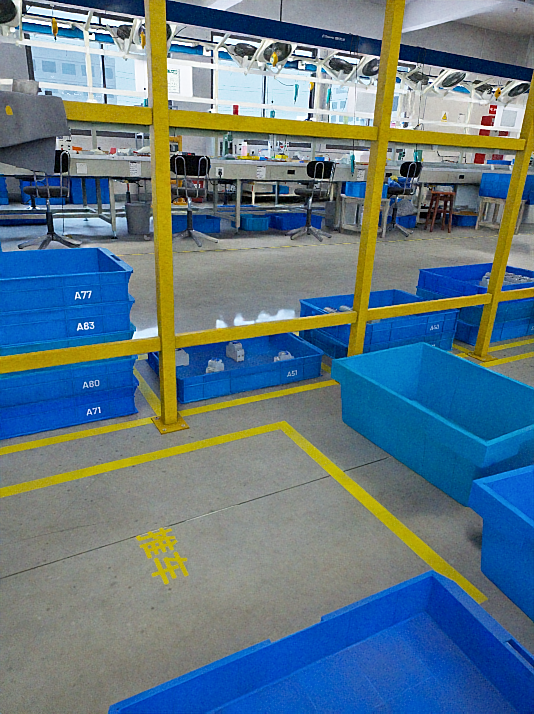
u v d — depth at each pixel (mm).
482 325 2163
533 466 1038
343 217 5743
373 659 835
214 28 4574
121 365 1528
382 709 759
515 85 6917
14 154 1139
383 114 1529
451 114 11246
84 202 5899
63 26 5008
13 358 1264
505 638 782
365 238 1675
